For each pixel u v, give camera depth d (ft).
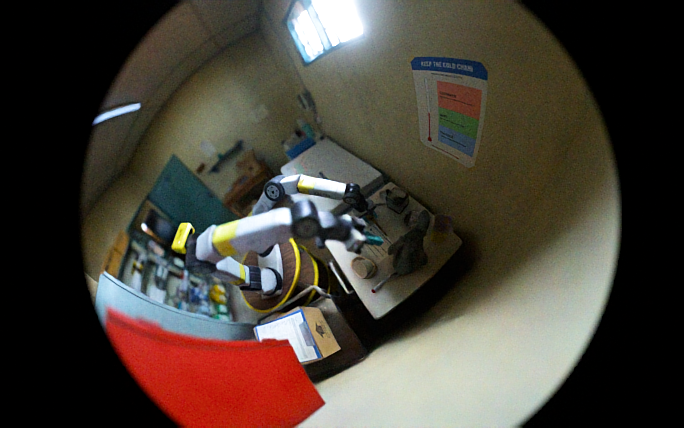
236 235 0.902
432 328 1.217
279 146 7.941
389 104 2.156
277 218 1.012
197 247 0.868
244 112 5.615
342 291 4.432
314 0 0.978
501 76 0.515
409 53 1.106
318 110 5.066
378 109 2.487
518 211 1.155
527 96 0.414
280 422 0.229
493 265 1.179
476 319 0.623
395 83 1.696
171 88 1.931
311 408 0.459
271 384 0.474
